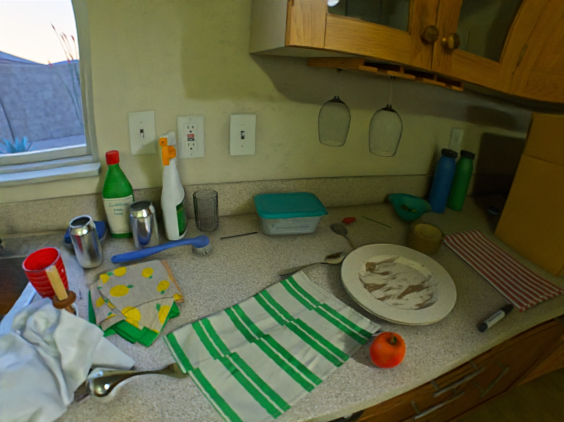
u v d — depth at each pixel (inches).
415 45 18.25
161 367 16.09
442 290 22.28
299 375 16.44
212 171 32.14
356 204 38.67
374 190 38.44
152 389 14.55
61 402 11.17
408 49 18.30
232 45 26.44
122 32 22.64
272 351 18.06
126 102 26.08
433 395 18.63
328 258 27.63
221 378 15.91
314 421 14.28
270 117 31.08
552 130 23.95
